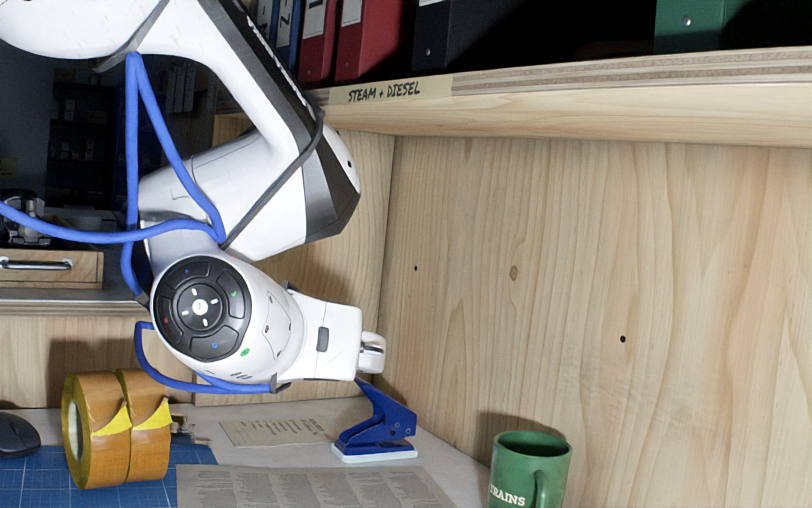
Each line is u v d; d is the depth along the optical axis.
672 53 0.376
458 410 0.984
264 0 0.891
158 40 0.433
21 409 0.929
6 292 0.951
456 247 1.003
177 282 0.486
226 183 0.537
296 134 0.517
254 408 1.063
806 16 0.392
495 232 0.933
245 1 1.000
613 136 0.703
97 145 8.593
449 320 1.011
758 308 0.610
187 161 0.557
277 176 0.533
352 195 0.561
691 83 0.347
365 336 0.678
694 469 0.657
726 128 0.504
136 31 0.422
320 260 1.109
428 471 0.892
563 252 0.827
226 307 0.485
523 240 0.887
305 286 1.102
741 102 0.371
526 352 0.873
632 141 0.737
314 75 0.753
